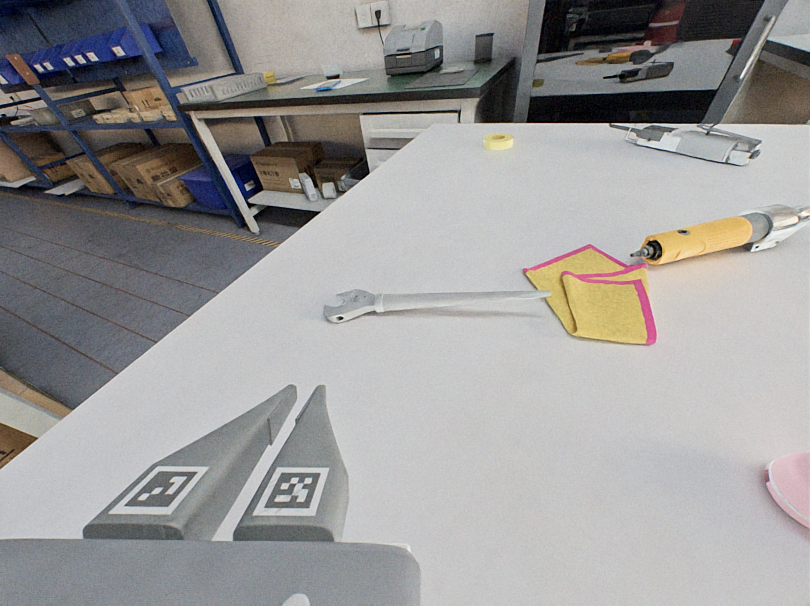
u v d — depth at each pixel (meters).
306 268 0.482
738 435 0.240
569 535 0.208
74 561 0.064
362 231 0.547
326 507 0.082
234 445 0.107
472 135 0.882
